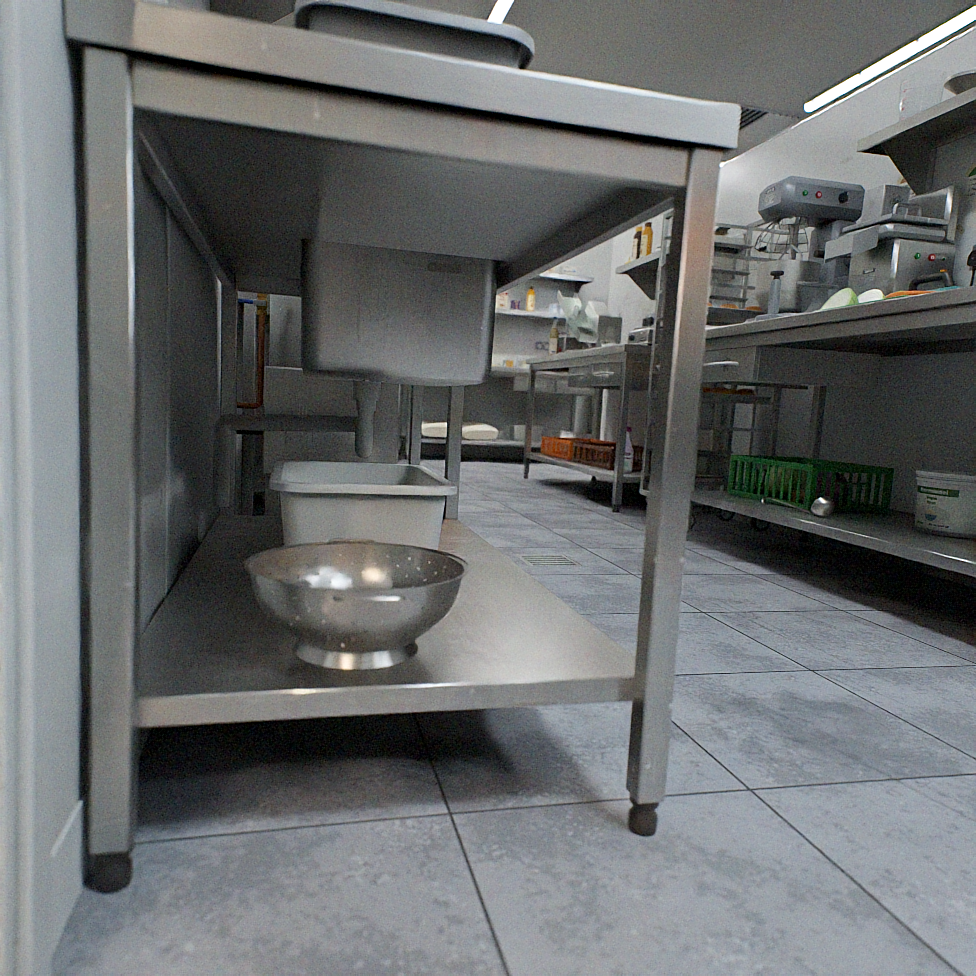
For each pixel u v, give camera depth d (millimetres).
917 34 4352
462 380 1656
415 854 912
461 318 1624
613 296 5705
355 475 1657
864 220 2804
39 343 608
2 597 580
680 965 759
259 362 2229
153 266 1141
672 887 879
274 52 744
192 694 854
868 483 2801
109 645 785
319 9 901
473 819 994
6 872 610
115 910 794
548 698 962
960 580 2709
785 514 2628
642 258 4650
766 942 800
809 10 4149
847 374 2889
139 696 834
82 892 820
